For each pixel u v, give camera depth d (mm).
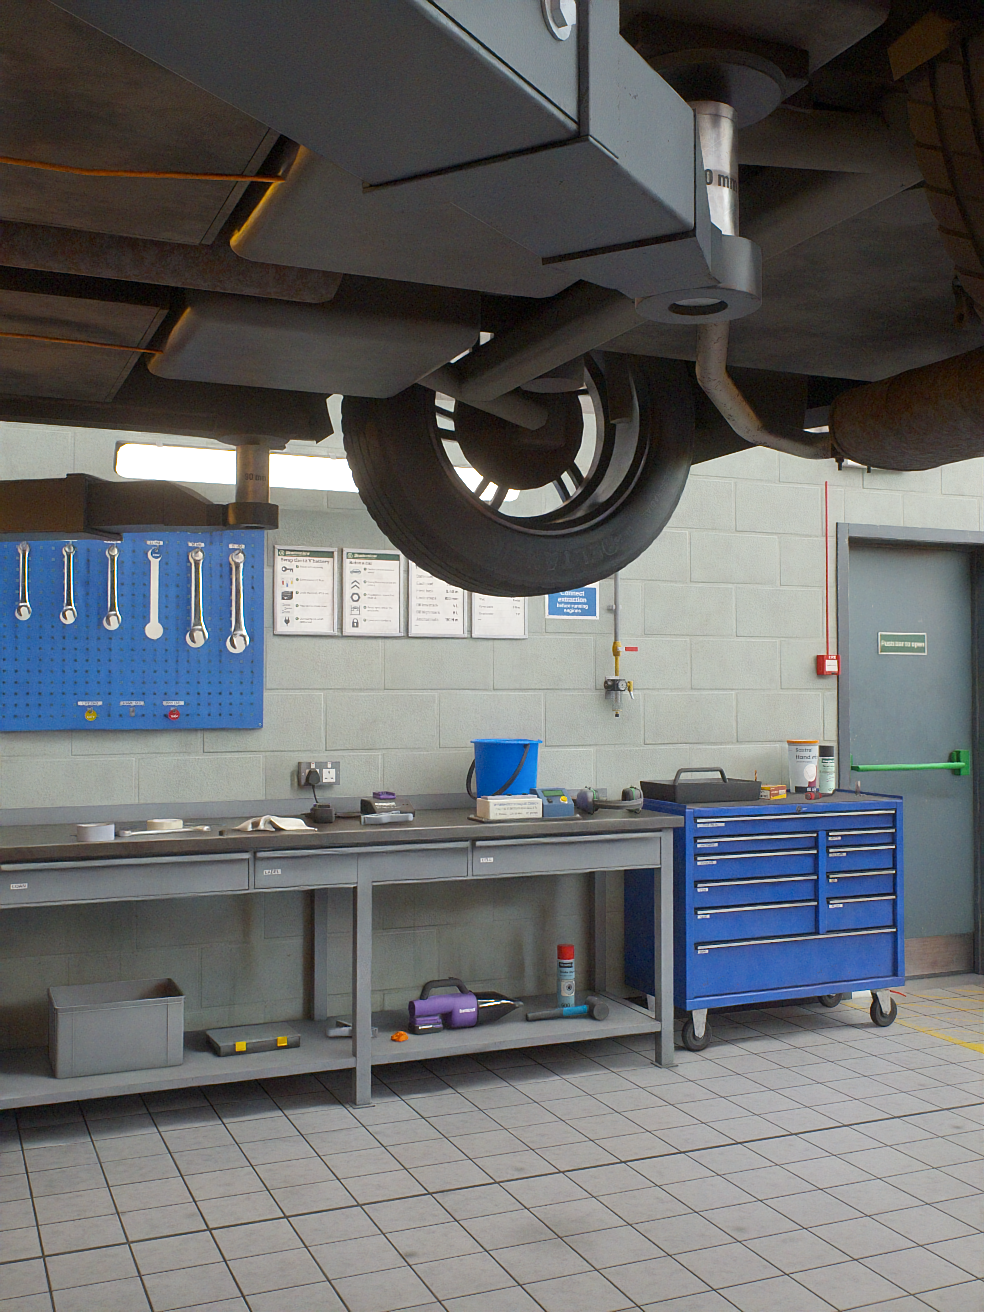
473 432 2472
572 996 4879
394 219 1270
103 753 4496
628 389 2345
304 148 1124
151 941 4541
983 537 6073
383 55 549
